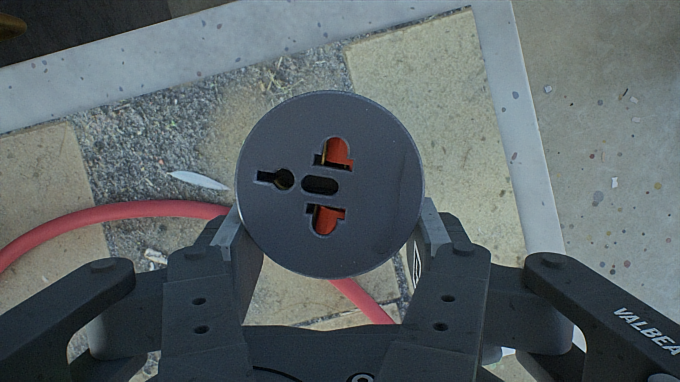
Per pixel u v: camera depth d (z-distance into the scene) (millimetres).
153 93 219
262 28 217
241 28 217
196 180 223
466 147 218
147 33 218
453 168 220
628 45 972
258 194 134
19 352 87
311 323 230
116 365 113
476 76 215
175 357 72
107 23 663
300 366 83
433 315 85
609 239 1018
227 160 222
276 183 142
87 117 221
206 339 80
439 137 218
